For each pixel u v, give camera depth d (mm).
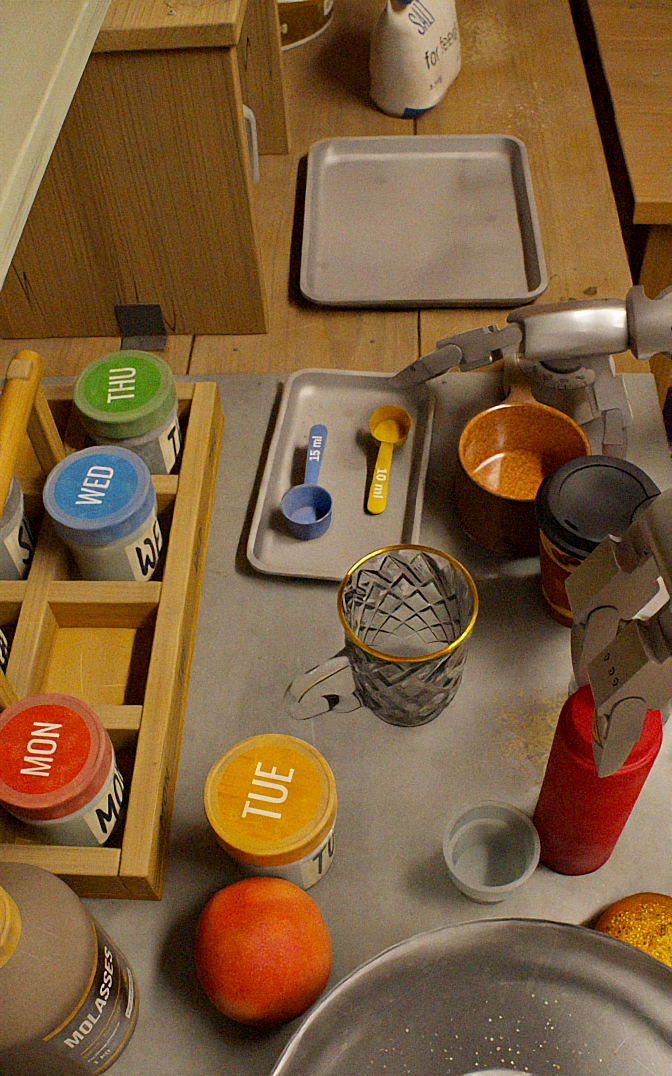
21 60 460
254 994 560
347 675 746
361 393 901
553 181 1076
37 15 486
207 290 915
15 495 735
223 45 725
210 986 570
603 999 552
